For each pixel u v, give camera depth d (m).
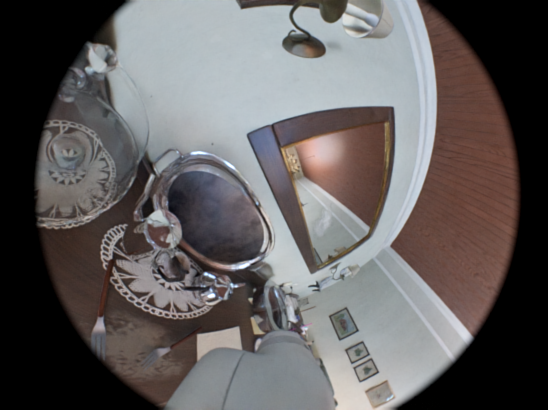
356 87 0.215
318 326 1.009
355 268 0.736
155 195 0.189
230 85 0.177
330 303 1.326
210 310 0.209
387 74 0.169
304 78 0.197
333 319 1.024
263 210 0.356
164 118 0.160
